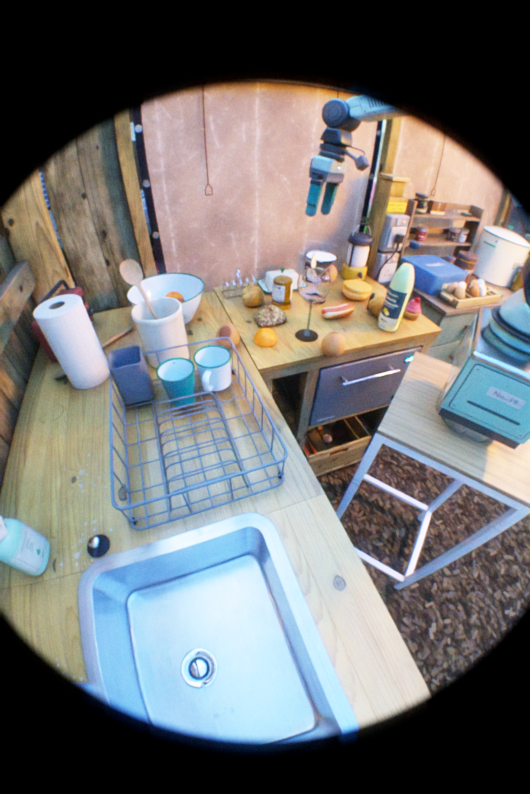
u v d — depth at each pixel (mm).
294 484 584
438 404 737
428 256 1304
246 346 905
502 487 591
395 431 698
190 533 512
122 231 950
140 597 558
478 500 1499
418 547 1214
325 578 466
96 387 771
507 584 1188
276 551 494
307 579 465
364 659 384
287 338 939
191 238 1074
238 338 873
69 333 645
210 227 1069
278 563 481
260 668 481
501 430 588
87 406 722
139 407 722
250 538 563
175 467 607
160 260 1090
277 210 1104
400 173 1130
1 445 602
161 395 753
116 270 1036
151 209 952
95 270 1007
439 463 652
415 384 817
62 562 467
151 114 735
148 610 542
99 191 835
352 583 460
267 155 946
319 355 879
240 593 572
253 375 812
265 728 409
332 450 1411
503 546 1319
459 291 1096
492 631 1049
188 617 538
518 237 1189
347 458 1541
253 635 520
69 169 749
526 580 1185
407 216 1102
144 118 737
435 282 1154
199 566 581
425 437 687
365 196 1167
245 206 1054
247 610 550
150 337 741
